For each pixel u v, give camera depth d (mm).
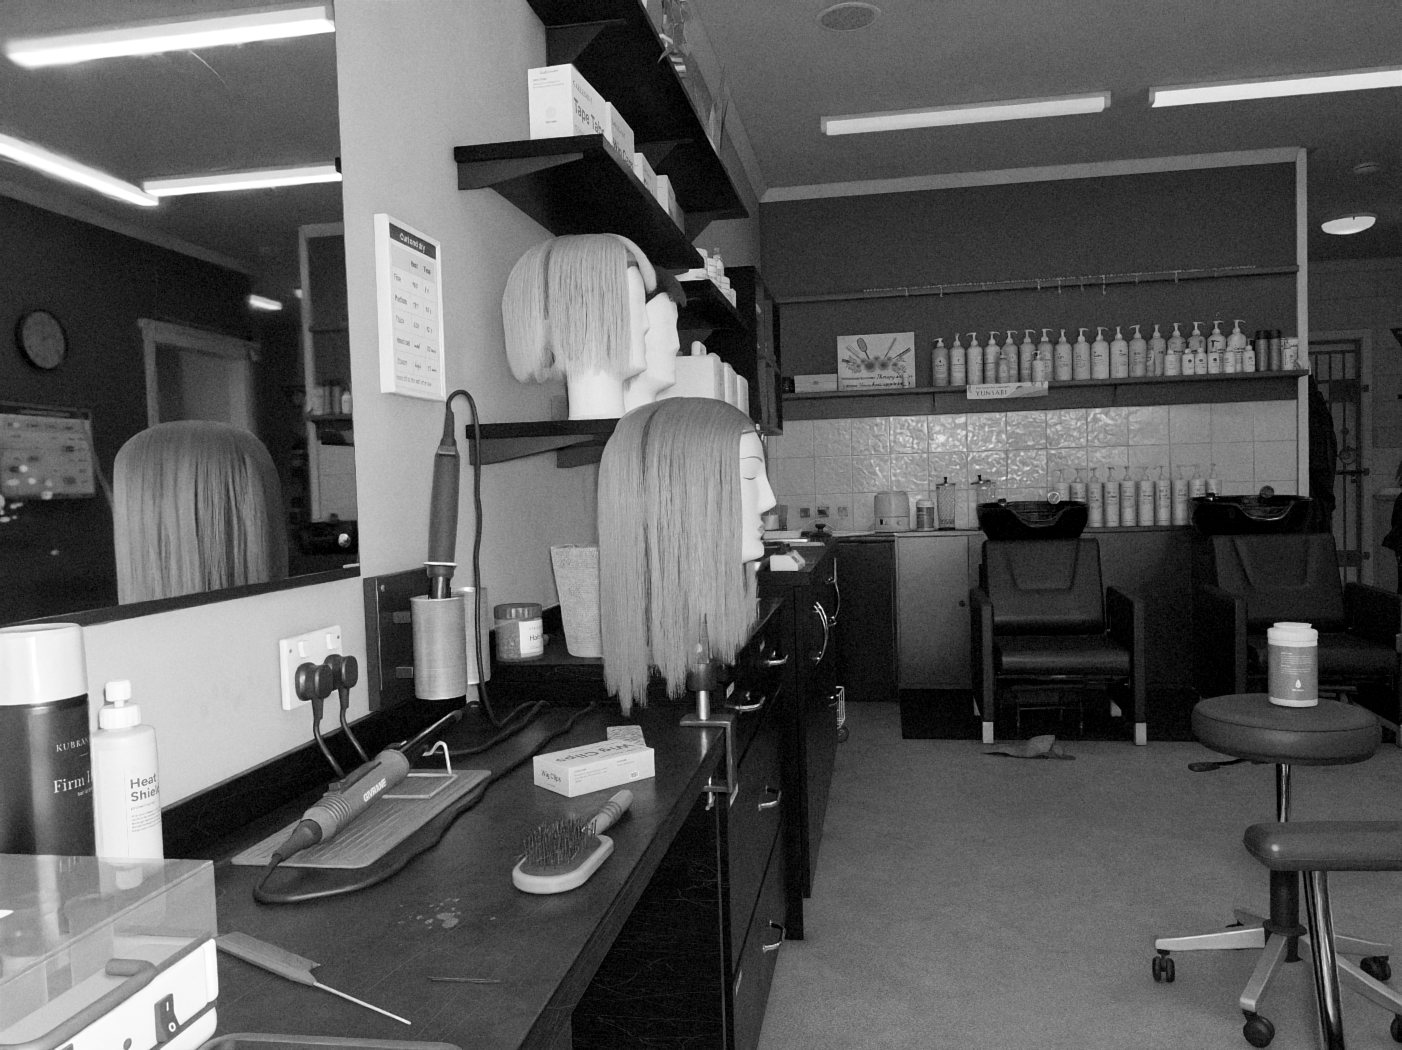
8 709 670
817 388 5583
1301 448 5310
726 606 1302
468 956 716
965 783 3841
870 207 5626
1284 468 5340
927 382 5621
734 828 1651
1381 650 4081
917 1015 2191
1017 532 4977
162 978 565
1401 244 7629
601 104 1732
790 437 5749
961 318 5576
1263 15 3694
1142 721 4276
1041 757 4162
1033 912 2689
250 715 1056
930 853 3135
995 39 3825
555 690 1617
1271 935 2188
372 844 943
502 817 1020
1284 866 1040
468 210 1652
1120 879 2888
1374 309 8095
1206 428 5392
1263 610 4602
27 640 672
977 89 4312
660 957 1493
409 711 1371
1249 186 5310
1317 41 3936
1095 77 4223
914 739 4515
